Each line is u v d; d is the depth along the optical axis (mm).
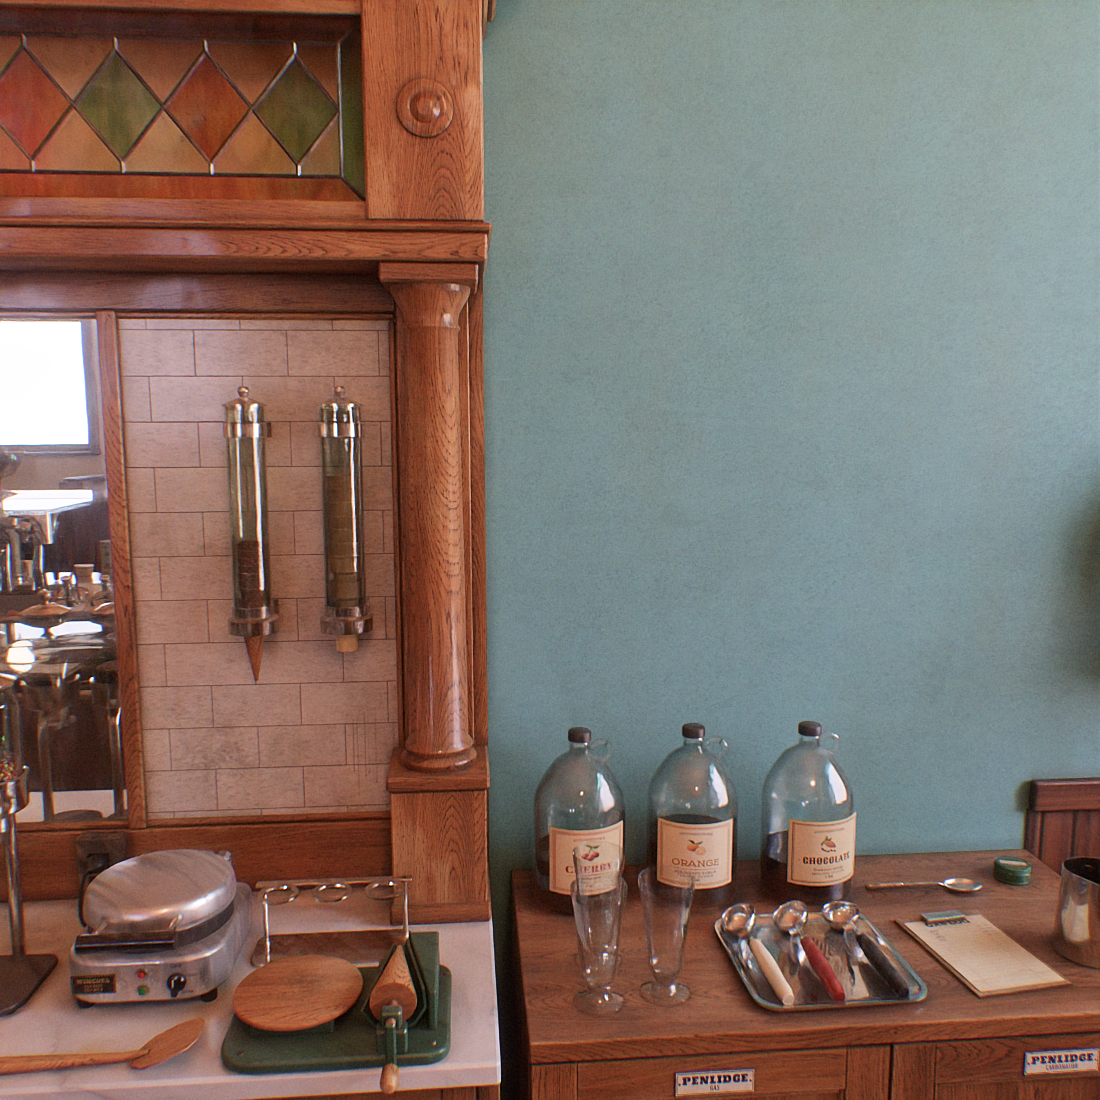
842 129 1706
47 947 1568
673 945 1568
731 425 1761
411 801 1606
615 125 1674
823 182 1716
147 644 1685
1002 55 1712
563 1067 1336
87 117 1573
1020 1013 1386
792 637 1824
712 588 1798
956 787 1893
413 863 1621
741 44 1673
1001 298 1770
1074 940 1513
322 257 1471
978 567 1836
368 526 1689
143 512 1654
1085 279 1779
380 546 1695
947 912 1641
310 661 1712
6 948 1565
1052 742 1897
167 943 1331
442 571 1587
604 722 1816
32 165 1432
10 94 1559
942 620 1844
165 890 1429
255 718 1718
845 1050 1369
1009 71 1717
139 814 1711
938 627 1846
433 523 1576
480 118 1460
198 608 1684
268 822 1743
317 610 1701
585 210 1689
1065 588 1856
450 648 1609
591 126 1671
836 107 1700
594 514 1762
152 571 1669
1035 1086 1411
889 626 1837
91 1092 1241
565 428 1736
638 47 1660
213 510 1663
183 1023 1321
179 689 1700
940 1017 1377
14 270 1570
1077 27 1716
